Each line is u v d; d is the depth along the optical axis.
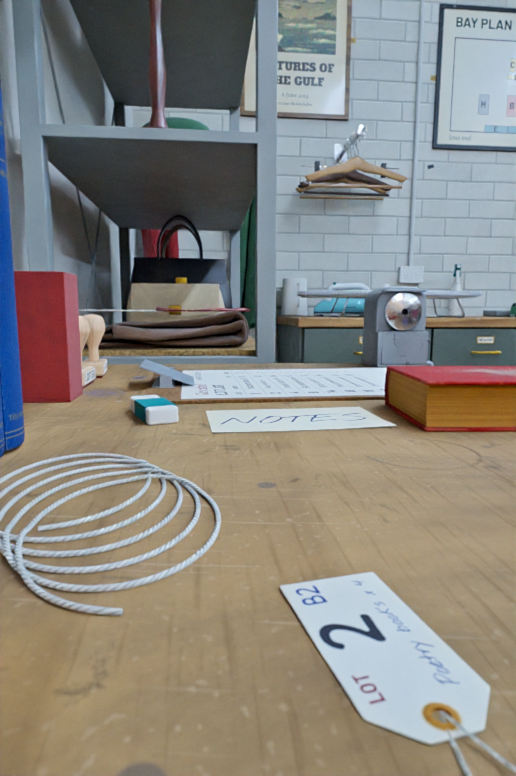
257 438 0.328
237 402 0.451
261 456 0.288
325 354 1.950
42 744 0.097
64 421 0.375
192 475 0.254
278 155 2.406
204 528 0.193
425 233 2.535
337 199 2.465
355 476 0.254
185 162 0.938
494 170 2.522
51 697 0.109
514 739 0.099
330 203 2.465
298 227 2.467
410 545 0.180
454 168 2.500
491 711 0.105
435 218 2.528
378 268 2.537
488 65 2.431
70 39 1.233
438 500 0.222
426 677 0.114
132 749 0.096
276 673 0.116
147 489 0.234
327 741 0.098
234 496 0.226
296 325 1.951
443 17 2.374
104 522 0.198
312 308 2.534
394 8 2.359
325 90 2.373
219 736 0.099
